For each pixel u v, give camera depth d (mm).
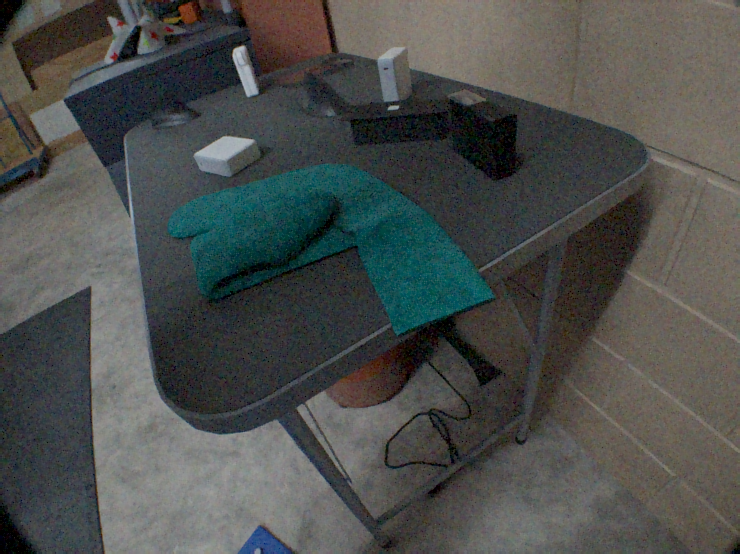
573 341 827
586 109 543
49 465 1179
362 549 907
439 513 941
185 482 1098
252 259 354
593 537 833
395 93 608
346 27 1009
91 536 988
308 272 364
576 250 697
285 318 325
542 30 537
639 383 704
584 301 740
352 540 926
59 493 1098
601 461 939
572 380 896
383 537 848
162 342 329
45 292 1976
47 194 3100
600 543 820
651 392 685
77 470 1156
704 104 399
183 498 1062
